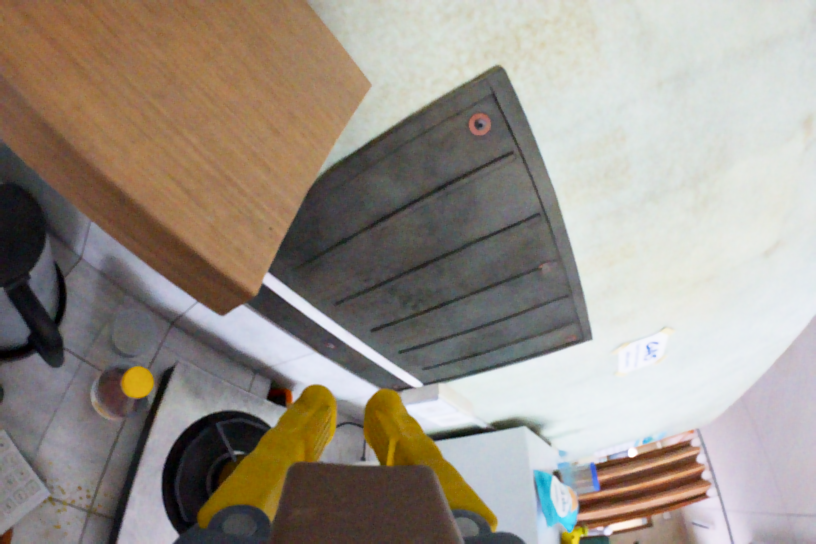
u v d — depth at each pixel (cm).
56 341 18.9
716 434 204.2
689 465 117.7
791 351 92.9
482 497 66.9
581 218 28.3
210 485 33.8
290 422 12.3
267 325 43.9
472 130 22.1
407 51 18.5
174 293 39.5
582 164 23.9
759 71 13.8
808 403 79.2
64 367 28.0
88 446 27.0
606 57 17.0
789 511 83.9
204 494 32.4
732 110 17.1
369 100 21.4
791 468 89.1
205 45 6.7
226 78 7.2
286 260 34.0
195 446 34.6
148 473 27.6
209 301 6.3
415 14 16.5
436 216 28.7
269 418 47.6
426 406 56.9
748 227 25.9
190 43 6.2
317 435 11.8
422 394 56.9
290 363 53.3
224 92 7.0
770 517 103.4
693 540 280.7
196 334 48.5
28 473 18.1
